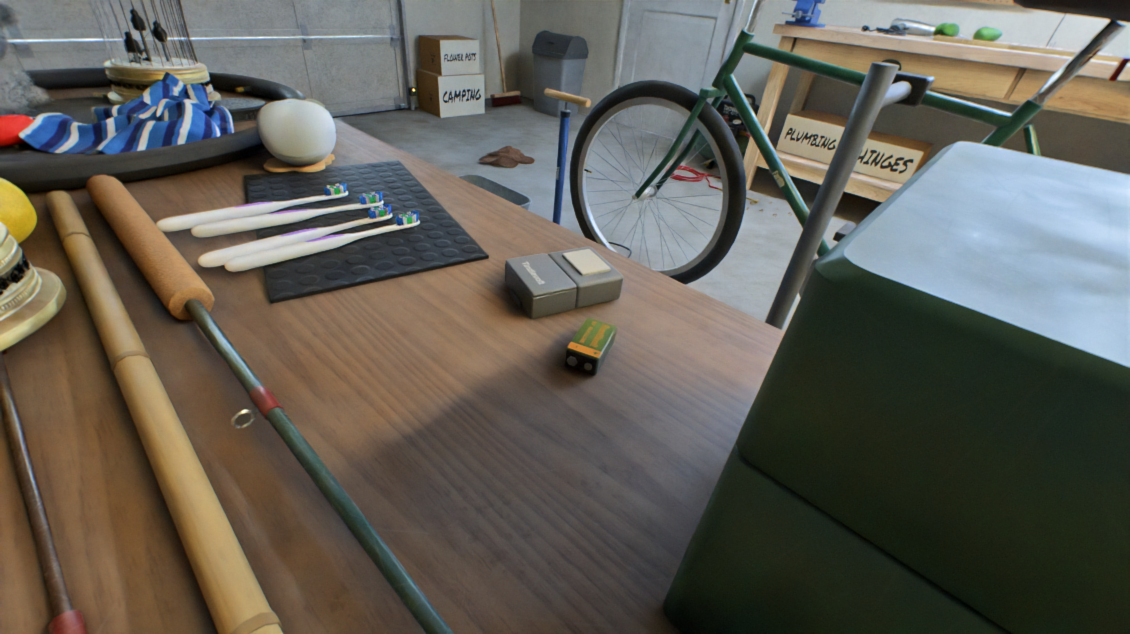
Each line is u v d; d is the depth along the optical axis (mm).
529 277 411
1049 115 2351
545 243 524
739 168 1276
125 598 211
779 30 2429
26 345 335
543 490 271
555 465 286
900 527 123
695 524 261
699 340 399
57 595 205
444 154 3060
